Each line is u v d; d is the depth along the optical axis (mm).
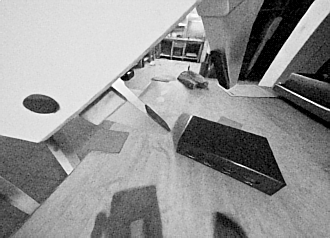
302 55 1647
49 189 906
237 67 81
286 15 4249
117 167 146
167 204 119
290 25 3979
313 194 144
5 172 1000
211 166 152
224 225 112
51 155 1122
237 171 137
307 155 189
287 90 335
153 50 4930
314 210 132
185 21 5263
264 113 284
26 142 1228
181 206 119
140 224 94
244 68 3583
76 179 133
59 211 112
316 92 283
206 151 143
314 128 248
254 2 57
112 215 110
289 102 343
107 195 122
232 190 136
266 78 2044
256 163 135
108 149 165
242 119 256
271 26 2820
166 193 127
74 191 124
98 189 126
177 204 120
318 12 1546
